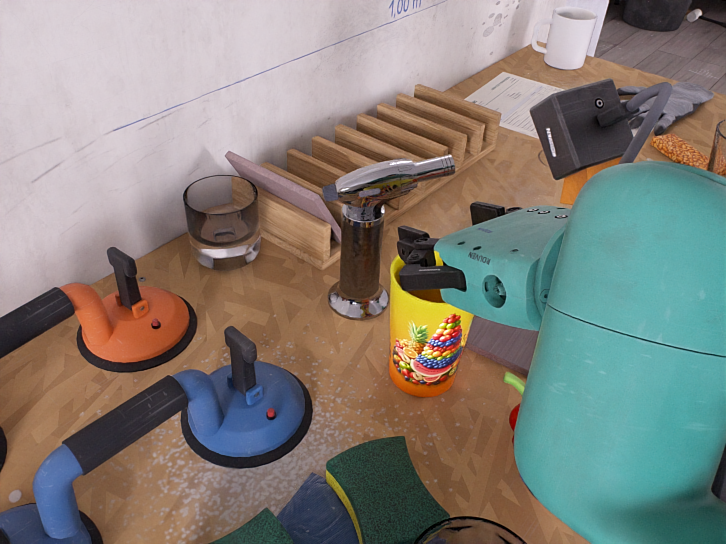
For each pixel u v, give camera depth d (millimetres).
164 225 762
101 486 522
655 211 216
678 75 3461
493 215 508
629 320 220
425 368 578
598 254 229
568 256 244
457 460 556
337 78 898
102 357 618
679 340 215
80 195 654
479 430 581
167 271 733
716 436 226
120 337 617
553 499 236
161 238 767
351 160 837
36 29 549
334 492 525
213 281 723
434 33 1045
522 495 533
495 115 947
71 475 437
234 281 724
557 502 234
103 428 451
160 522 501
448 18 1058
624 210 223
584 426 229
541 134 347
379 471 510
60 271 675
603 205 230
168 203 752
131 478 529
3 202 593
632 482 223
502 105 1110
